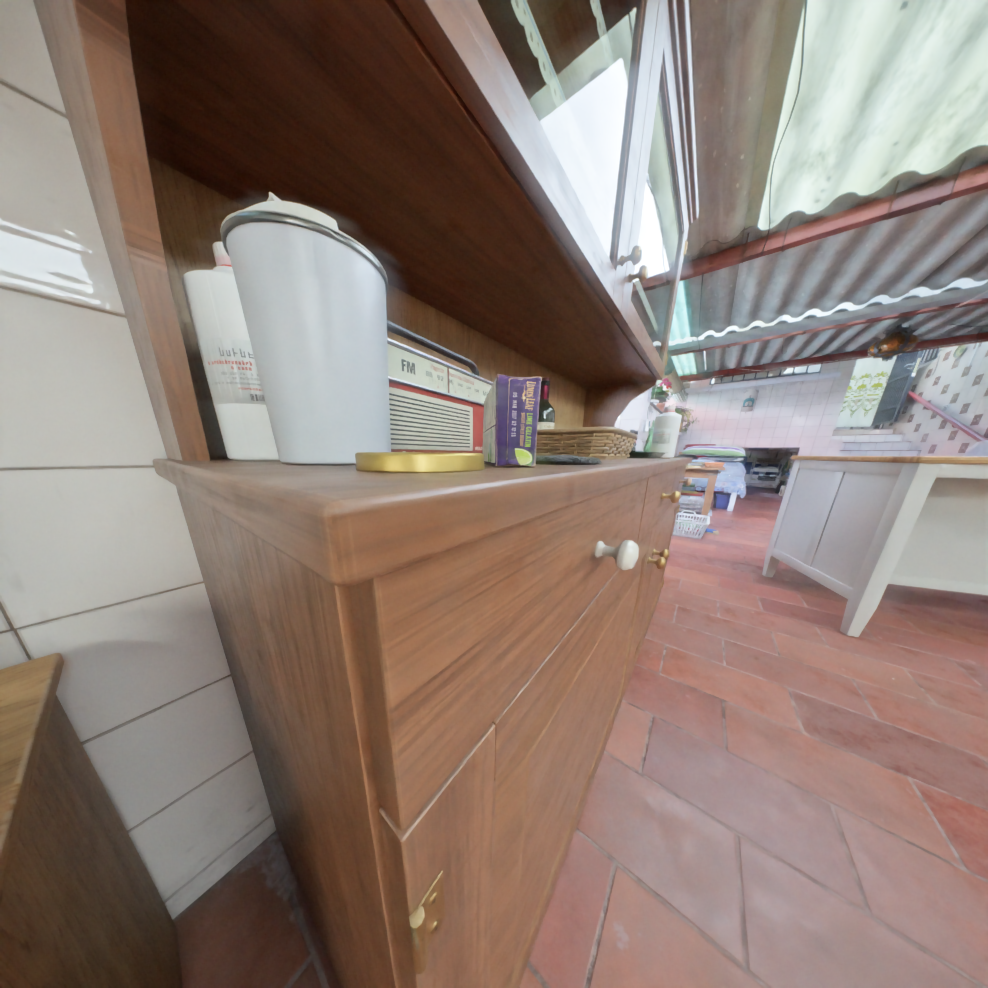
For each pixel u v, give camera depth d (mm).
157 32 192
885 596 1380
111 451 295
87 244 264
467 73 213
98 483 292
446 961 155
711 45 912
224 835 442
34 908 168
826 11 814
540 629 178
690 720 726
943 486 1090
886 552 969
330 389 171
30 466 261
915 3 801
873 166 1253
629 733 690
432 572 92
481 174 287
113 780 338
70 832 226
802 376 4013
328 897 250
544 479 115
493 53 225
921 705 775
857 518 1081
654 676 869
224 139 257
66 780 245
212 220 311
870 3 824
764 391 4352
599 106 497
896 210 1353
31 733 194
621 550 230
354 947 217
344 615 91
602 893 438
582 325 621
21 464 257
